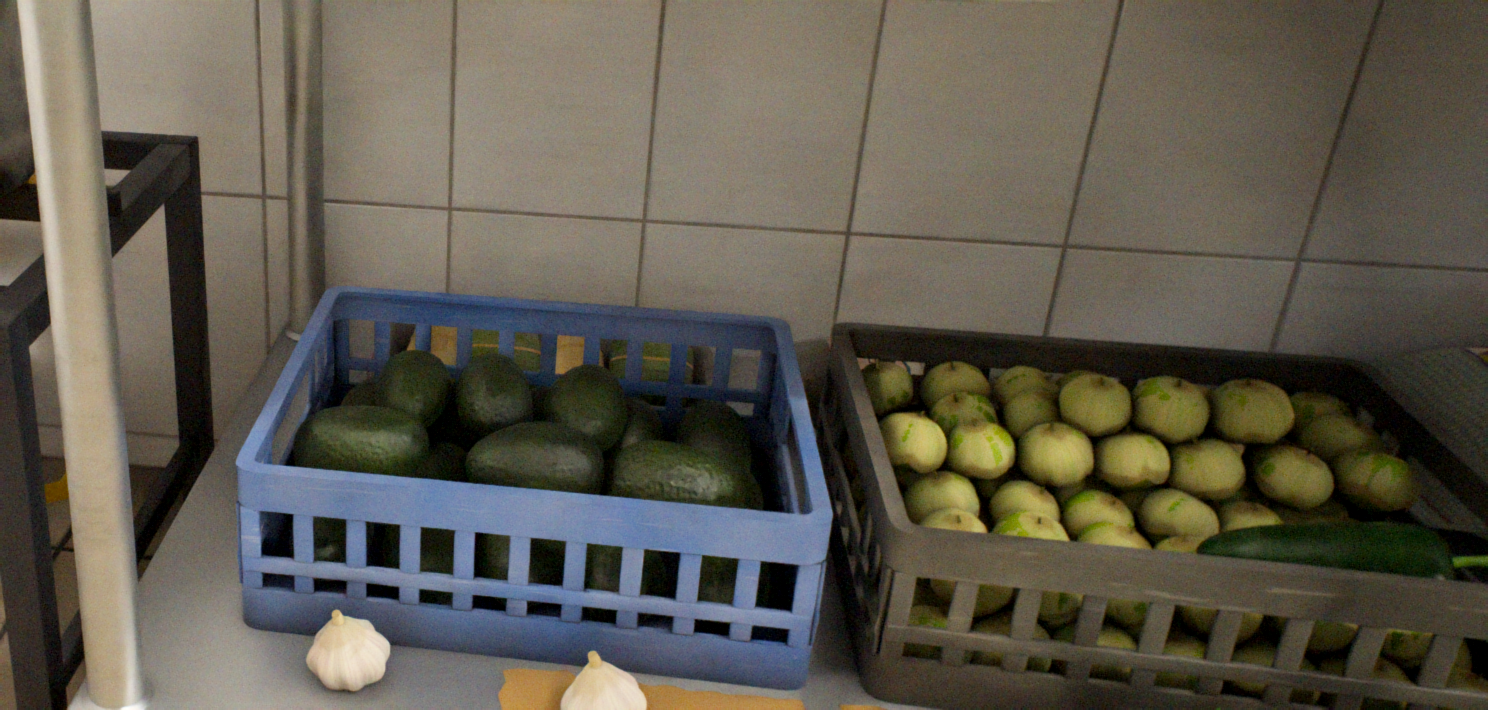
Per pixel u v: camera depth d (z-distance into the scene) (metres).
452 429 1.157
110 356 0.822
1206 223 1.324
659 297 1.448
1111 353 1.145
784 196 1.382
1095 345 1.138
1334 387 1.126
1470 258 1.300
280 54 1.411
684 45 1.338
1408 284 1.317
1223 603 0.865
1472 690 0.865
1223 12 1.249
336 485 0.941
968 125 1.324
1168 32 1.263
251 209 1.487
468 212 1.447
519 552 0.939
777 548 0.902
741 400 1.217
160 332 1.567
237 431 1.269
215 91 1.439
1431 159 1.271
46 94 0.749
